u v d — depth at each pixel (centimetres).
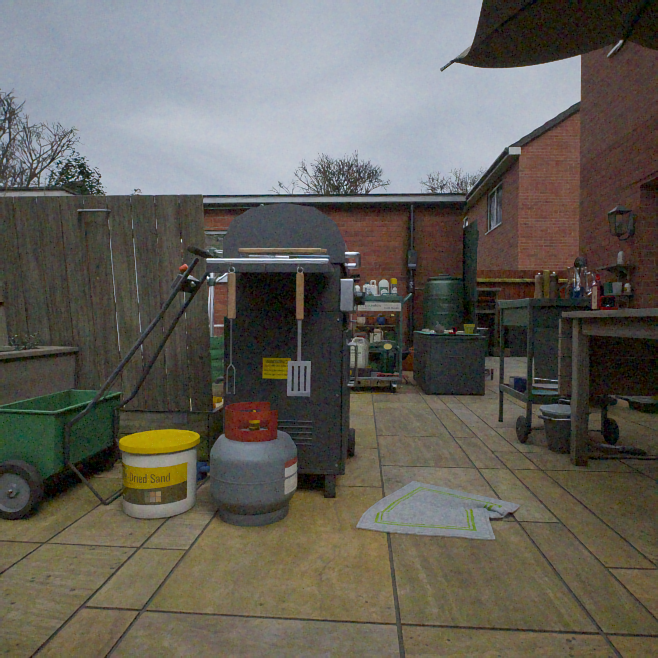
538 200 1144.1
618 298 502.9
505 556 140.0
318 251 156.5
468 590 122.3
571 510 175.0
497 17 224.5
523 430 268.1
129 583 123.7
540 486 200.1
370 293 454.8
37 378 200.5
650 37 253.0
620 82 521.9
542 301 271.3
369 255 720.1
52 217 217.6
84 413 169.2
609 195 544.5
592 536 153.7
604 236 555.3
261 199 727.9
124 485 167.2
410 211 706.9
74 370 226.5
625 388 237.8
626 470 222.6
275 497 158.5
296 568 132.5
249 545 145.7
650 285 483.2
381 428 306.1
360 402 402.4
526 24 243.1
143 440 174.0
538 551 144.4
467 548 144.8
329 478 185.1
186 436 180.3
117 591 120.0
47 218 217.8
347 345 197.7
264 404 180.2
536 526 161.0
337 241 183.1
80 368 230.4
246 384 186.3
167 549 143.3
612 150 538.6
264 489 156.6
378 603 116.4
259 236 185.1
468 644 101.7
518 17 241.6
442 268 713.0
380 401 408.5
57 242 219.6
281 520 164.2
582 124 613.5
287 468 162.0
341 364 184.5
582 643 102.2
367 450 253.8
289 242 184.3
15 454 166.0
